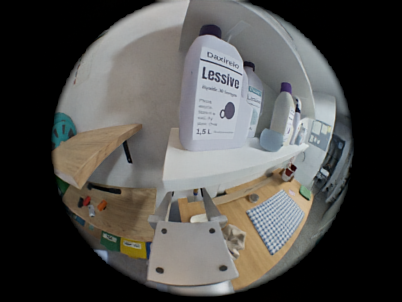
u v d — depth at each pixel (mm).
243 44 112
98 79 99
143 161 312
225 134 146
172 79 225
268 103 378
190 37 111
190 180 90
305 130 405
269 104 384
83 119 123
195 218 356
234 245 185
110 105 178
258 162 129
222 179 106
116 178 293
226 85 110
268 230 242
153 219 73
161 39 129
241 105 133
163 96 242
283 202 393
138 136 268
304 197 350
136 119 242
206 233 55
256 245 184
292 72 120
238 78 109
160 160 335
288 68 116
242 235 238
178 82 236
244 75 139
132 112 226
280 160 161
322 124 550
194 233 55
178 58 193
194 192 443
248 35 71
